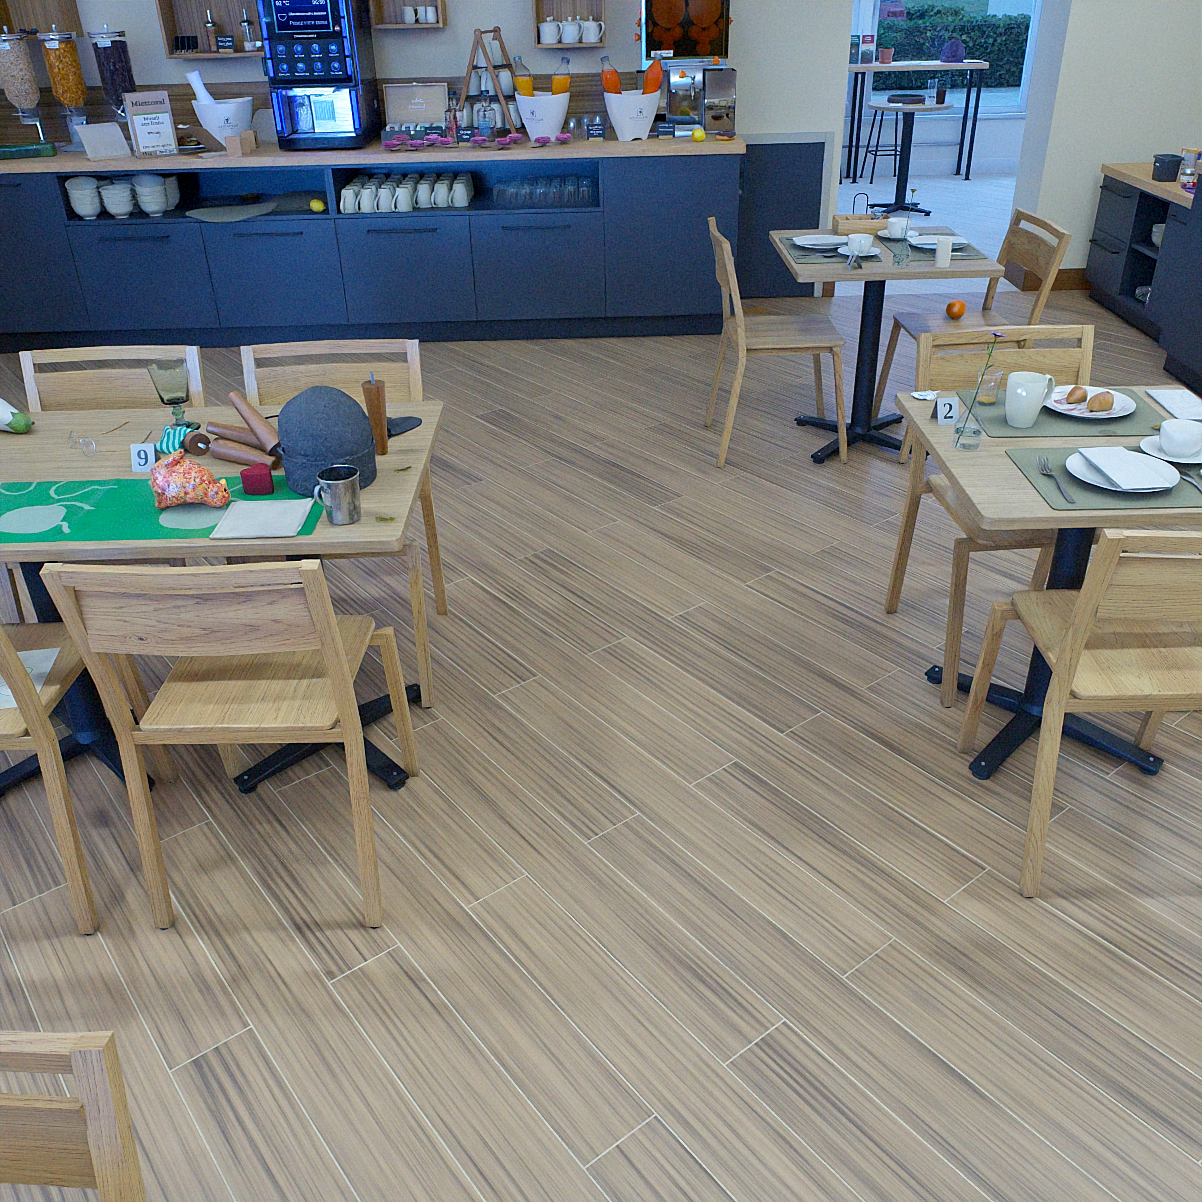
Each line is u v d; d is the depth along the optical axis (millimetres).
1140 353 5223
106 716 2712
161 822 2496
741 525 3736
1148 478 2125
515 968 2109
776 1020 1992
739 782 2570
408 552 2692
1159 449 2287
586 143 5273
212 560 3603
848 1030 1970
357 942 2175
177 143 5214
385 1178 1749
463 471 4191
